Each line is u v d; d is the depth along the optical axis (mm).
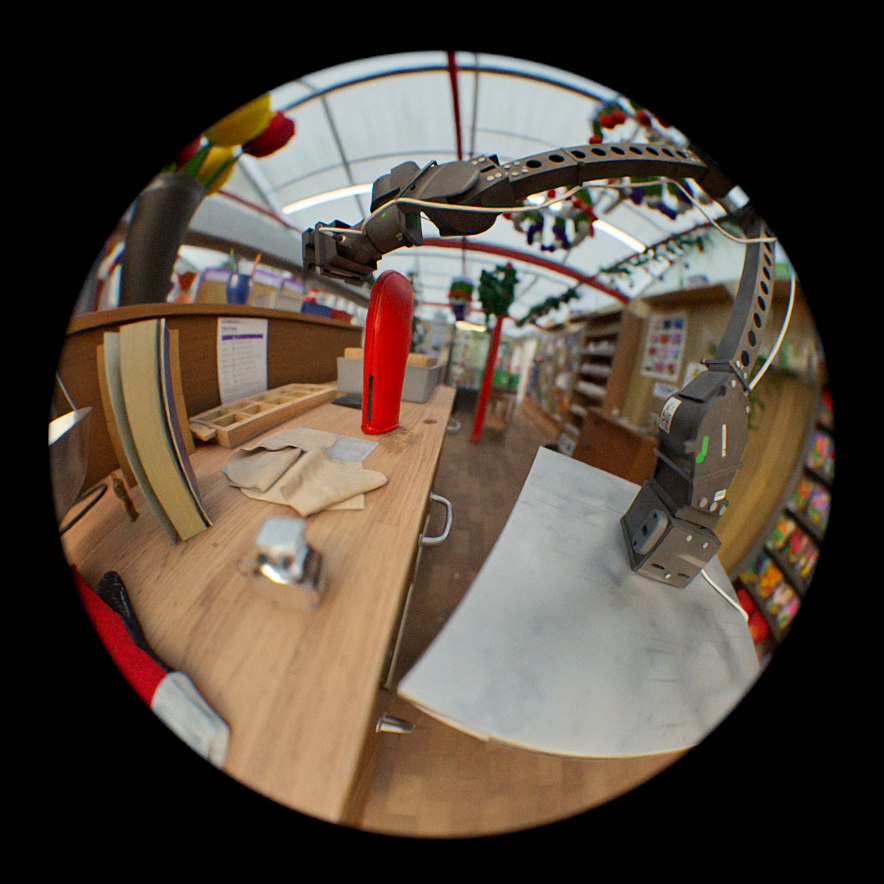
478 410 2634
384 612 108
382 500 213
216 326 231
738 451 63
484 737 235
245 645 53
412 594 879
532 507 224
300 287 774
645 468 1120
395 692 433
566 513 219
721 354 75
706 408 79
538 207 104
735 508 435
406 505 213
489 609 112
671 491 131
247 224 680
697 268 517
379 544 161
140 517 63
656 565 119
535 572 142
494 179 88
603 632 86
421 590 909
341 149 469
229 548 105
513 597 121
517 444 3074
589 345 2200
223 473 176
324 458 230
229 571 90
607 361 2095
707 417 78
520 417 4816
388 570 140
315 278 2083
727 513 490
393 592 123
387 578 133
